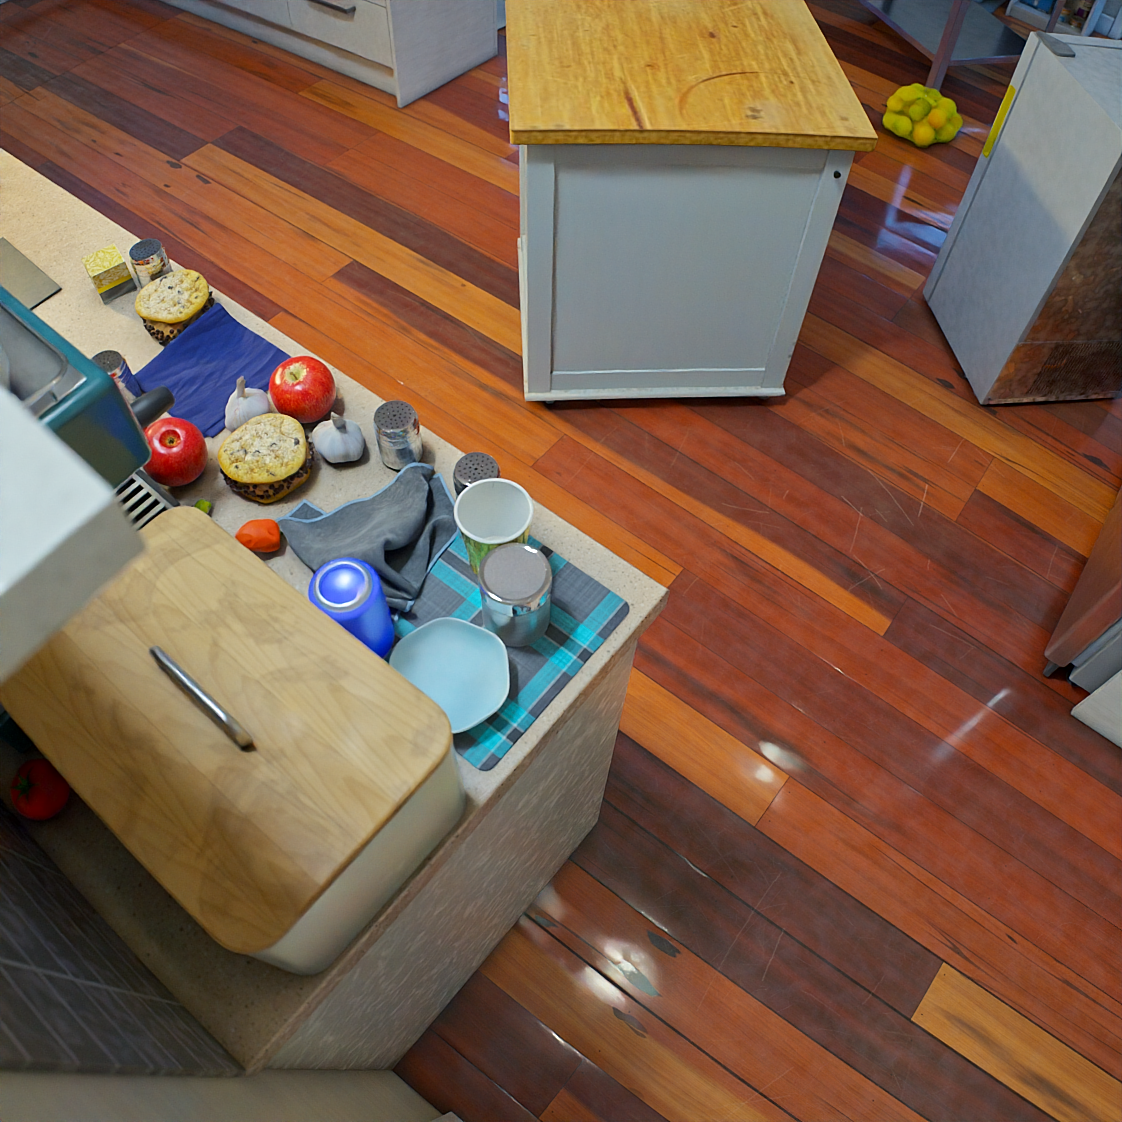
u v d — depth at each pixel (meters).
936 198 2.818
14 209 1.262
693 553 2.033
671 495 2.116
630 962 1.565
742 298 1.967
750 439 2.217
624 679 1.088
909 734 1.817
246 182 2.726
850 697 1.858
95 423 0.669
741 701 1.846
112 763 0.630
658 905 1.622
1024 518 2.125
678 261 1.865
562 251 1.823
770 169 1.671
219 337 1.101
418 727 0.657
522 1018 1.506
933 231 2.717
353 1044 1.038
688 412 2.255
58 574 0.254
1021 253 2.016
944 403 2.315
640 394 2.192
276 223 2.612
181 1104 0.506
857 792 1.748
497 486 0.894
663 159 1.635
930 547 2.067
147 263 1.095
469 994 1.524
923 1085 1.453
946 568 2.038
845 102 1.643
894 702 1.854
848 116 1.615
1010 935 1.597
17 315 0.669
